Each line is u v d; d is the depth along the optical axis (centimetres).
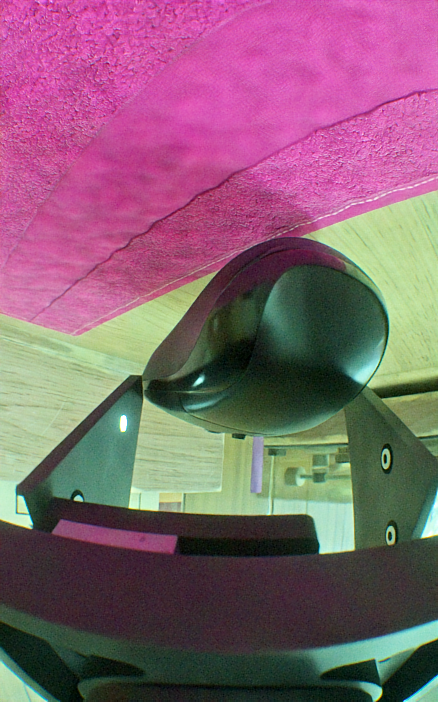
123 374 34.6
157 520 5.9
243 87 7.1
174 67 6.6
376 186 10.1
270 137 8.8
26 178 10.3
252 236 13.8
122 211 12.5
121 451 10.9
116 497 10.1
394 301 18.9
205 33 5.5
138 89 7.2
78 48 5.6
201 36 5.6
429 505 5.9
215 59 6.3
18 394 26.5
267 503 70.9
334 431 43.1
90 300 20.6
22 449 25.8
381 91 6.4
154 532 5.6
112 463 10.0
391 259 14.9
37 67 5.9
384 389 42.7
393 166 9.0
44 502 6.0
